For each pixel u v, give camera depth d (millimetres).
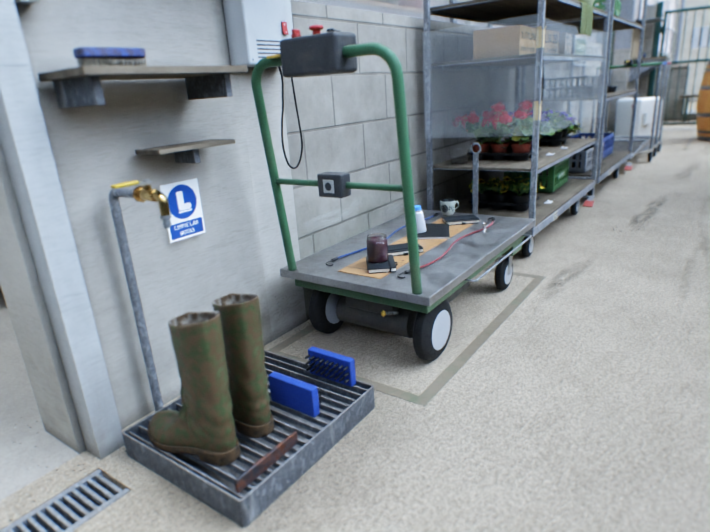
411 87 2528
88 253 1332
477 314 2054
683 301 2040
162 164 1472
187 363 1124
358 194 2283
